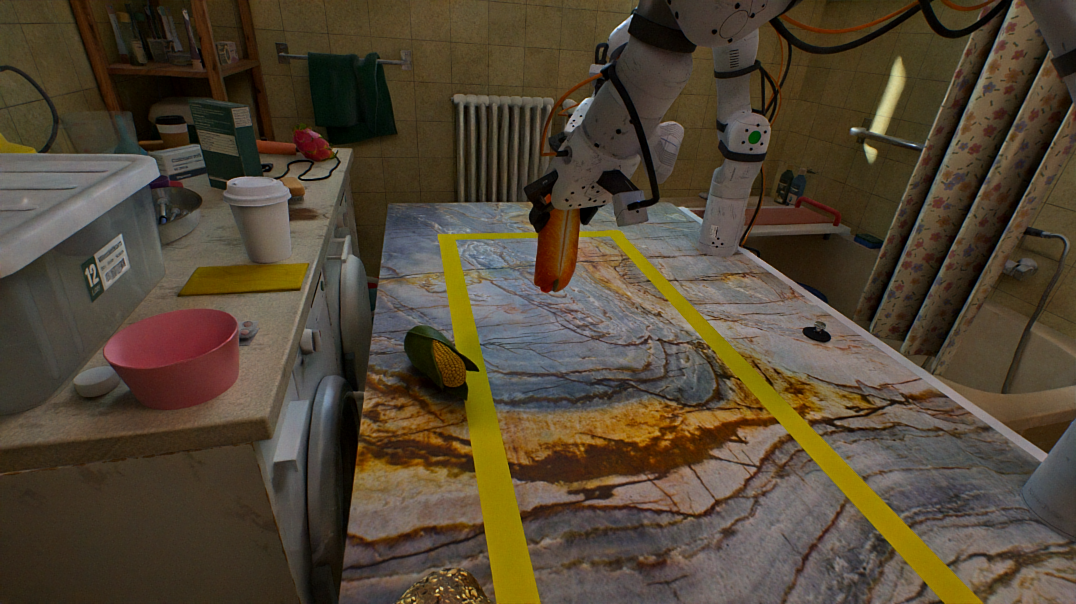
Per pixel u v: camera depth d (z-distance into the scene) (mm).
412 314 887
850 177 2215
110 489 499
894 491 600
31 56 1105
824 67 2308
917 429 704
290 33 1815
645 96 479
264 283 744
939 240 1167
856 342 905
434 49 1959
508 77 2079
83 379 511
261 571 608
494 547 500
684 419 689
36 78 1115
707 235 1221
